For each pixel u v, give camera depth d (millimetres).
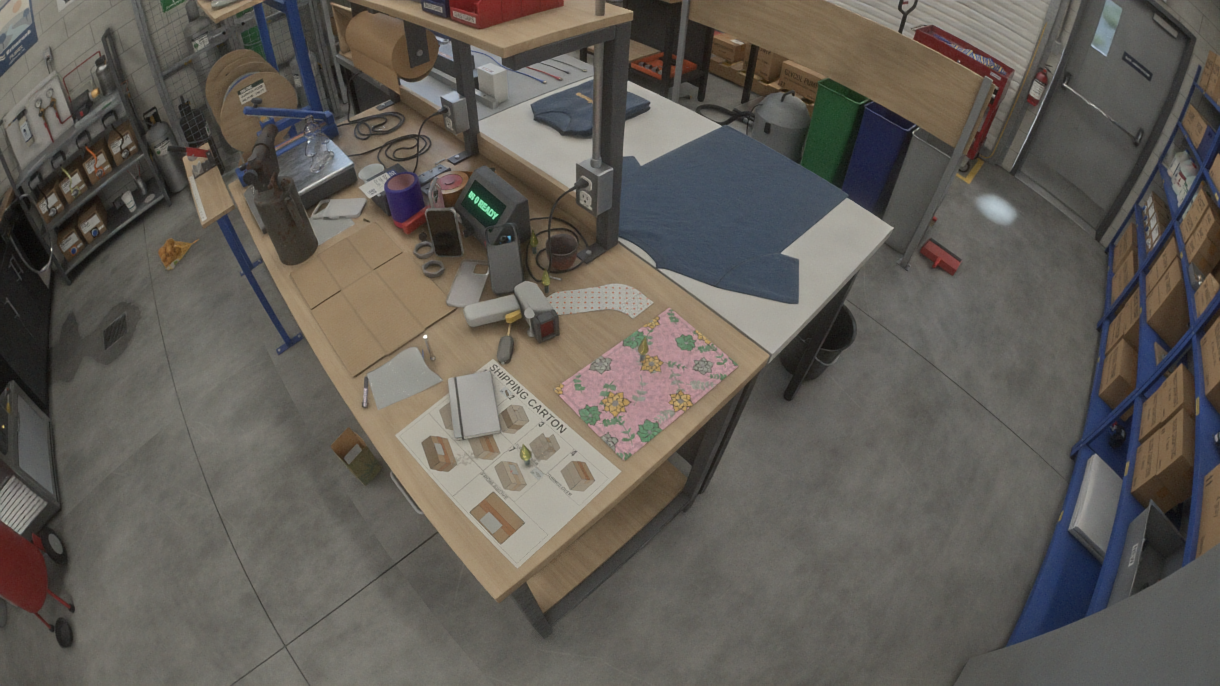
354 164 1564
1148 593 700
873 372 2258
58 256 2496
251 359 2154
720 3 2572
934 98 2035
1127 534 1159
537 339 1148
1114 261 2803
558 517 925
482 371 1105
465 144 1571
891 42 2026
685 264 1312
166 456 1803
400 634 1524
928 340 2388
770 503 1882
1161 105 2143
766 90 3714
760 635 1583
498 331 1170
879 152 2502
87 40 1829
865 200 2752
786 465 1978
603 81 991
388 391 1063
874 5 3588
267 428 1949
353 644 1478
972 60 2820
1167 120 2090
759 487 1921
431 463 973
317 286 1225
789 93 2841
